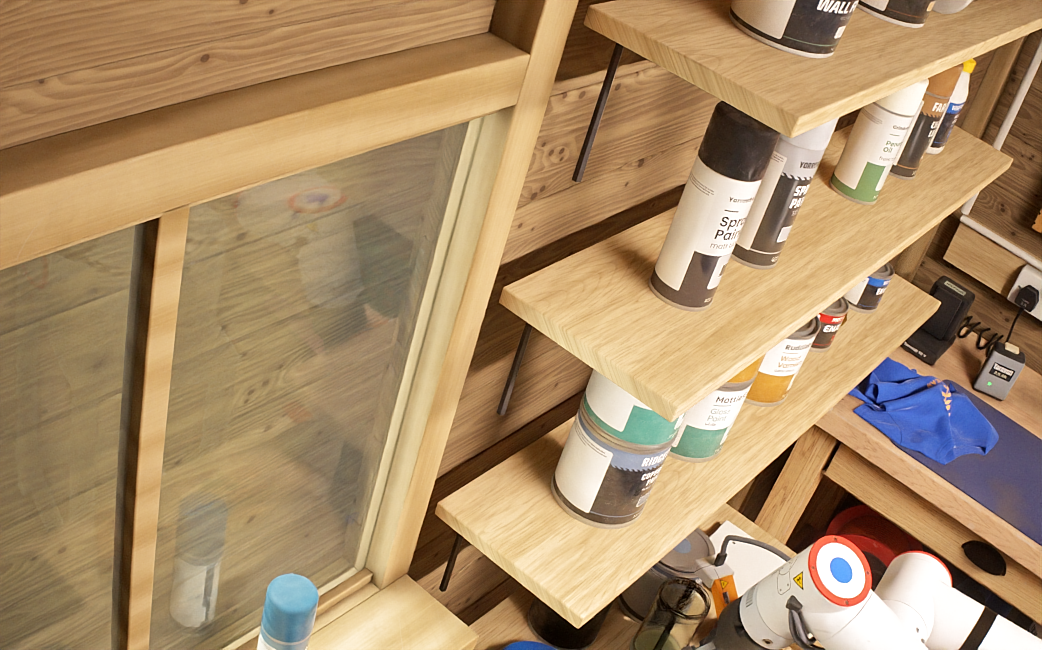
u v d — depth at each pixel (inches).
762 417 59.61
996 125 97.91
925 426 87.74
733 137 40.79
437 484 52.68
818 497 114.54
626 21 36.46
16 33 23.28
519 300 42.64
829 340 65.77
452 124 35.76
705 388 41.02
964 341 101.24
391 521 47.55
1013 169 98.01
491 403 52.40
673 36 36.43
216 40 28.09
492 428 54.01
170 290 29.83
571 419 55.73
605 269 45.73
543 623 61.06
